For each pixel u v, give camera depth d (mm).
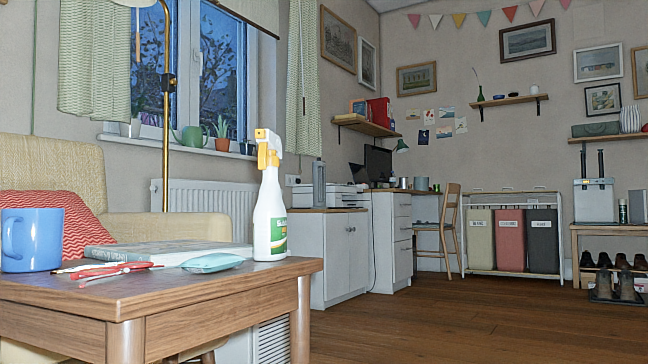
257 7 2705
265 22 2770
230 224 1281
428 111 4144
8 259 613
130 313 439
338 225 2687
